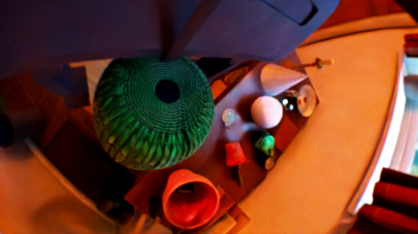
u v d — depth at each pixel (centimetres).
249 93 55.1
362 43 77.1
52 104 94.2
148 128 7.6
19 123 60.3
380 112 44.3
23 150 76.1
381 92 48.4
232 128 54.5
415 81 34.6
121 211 88.1
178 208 44.7
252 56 10.2
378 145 36.6
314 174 50.9
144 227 89.0
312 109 63.2
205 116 9.7
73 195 99.0
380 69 54.8
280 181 59.2
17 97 80.4
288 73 47.9
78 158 105.3
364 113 50.3
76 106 7.8
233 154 50.2
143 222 93.5
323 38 116.7
